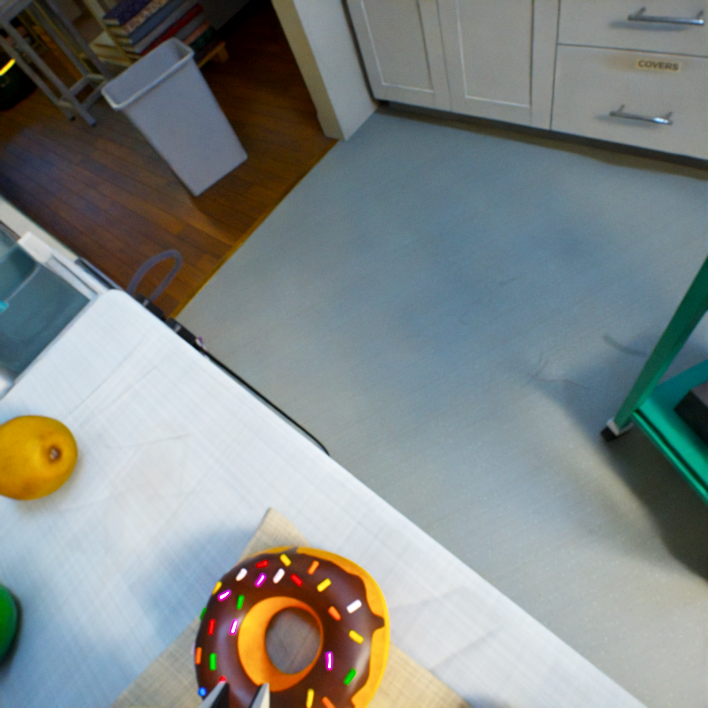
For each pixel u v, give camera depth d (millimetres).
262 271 1717
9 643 282
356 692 194
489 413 1181
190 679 249
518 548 1013
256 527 280
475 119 1711
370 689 199
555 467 1069
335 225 1709
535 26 1226
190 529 294
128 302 433
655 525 952
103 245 2174
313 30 1576
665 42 1064
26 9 2945
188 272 1859
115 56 2730
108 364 397
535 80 1356
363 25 1594
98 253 2154
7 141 3311
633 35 1095
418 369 1308
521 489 1070
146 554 296
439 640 222
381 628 210
